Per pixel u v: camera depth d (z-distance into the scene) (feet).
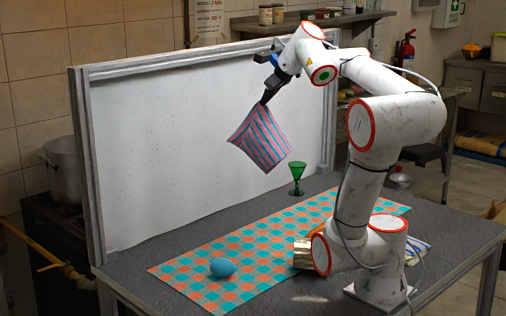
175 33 9.870
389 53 14.911
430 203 7.240
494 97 16.298
